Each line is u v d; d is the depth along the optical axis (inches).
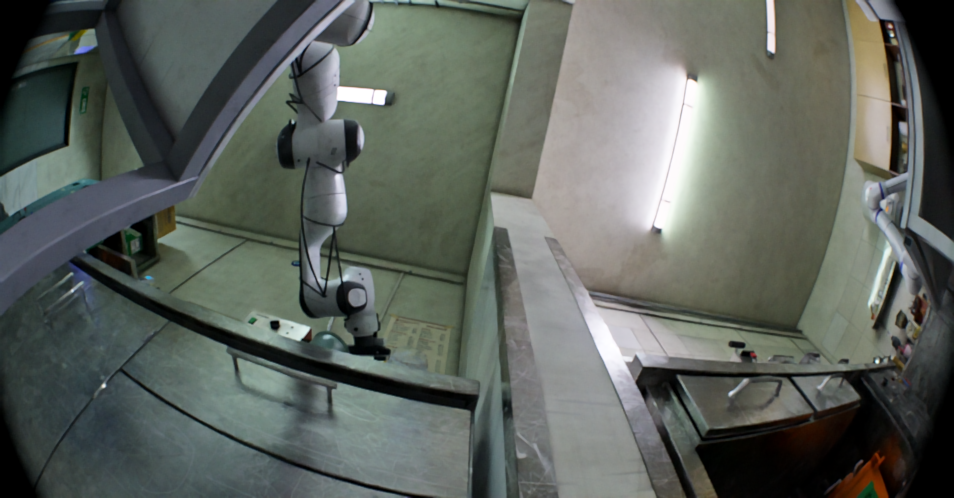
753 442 16.56
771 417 16.77
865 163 60.06
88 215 5.81
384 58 74.45
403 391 22.33
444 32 71.99
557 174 89.67
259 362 18.65
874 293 60.02
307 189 32.28
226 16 9.31
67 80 42.21
